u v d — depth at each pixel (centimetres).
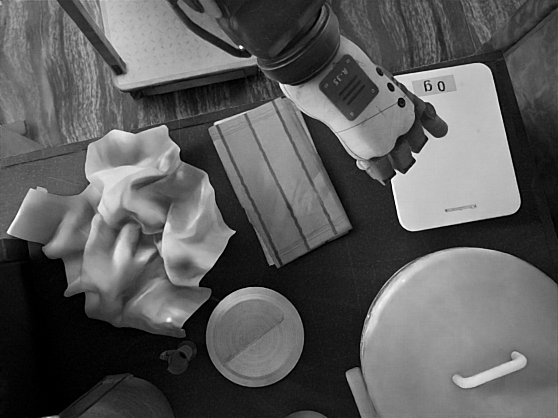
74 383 53.6
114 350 54.0
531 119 77.7
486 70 55.7
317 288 54.7
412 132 33.9
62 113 141.5
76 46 143.9
